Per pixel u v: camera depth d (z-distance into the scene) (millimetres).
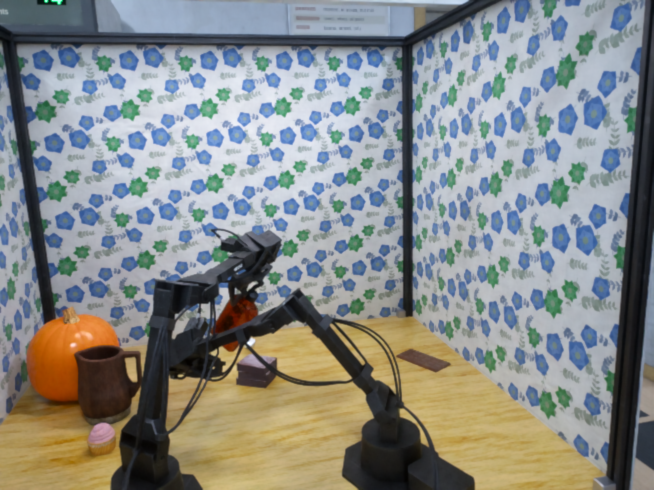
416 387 1404
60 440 1207
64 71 1567
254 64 1693
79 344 1329
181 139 1683
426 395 1358
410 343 1711
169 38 1598
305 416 1275
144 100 1635
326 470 1061
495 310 1377
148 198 1693
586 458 1069
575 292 1063
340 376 1487
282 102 1737
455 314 1613
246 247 1166
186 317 1796
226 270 1084
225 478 1047
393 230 1918
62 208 1637
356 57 1767
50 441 1204
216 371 1194
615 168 933
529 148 1177
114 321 1741
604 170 959
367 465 1029
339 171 1828
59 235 1650
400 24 2511
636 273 870
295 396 1378
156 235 1721
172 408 1337
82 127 1608
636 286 874
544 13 1090
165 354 917
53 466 1107
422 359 1564
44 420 1300
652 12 805
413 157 1844
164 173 1690
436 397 1346
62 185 1625
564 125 1056
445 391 1376
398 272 1955
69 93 1582
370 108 1812
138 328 1764
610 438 957
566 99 1044
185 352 1100
